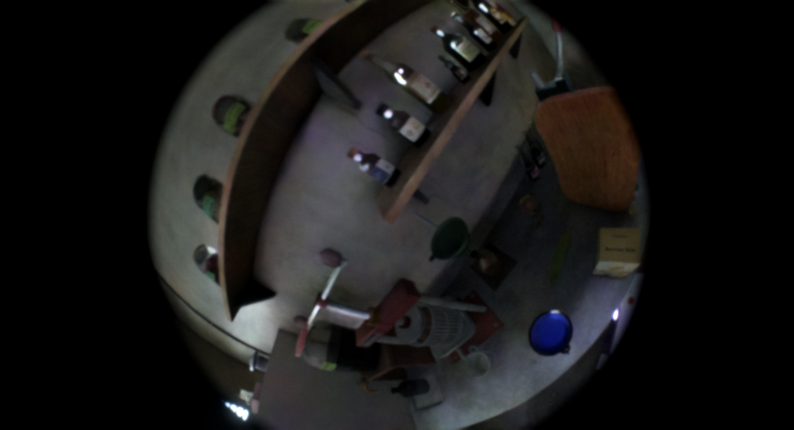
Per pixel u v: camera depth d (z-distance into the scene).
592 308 0.148
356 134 0.395
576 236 0.278
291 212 0.420
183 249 0.282
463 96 0.253
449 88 0.395
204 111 0.183
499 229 0.579
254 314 0.506
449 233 0.443
